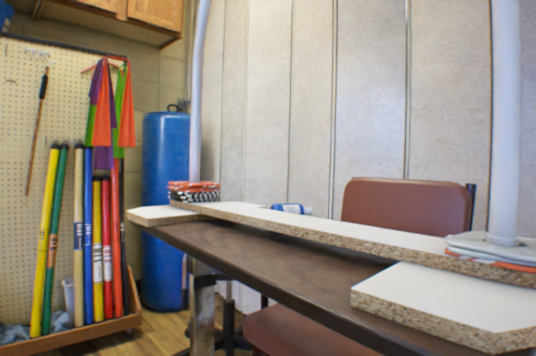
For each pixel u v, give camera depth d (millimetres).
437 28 1058
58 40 1664
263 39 1698
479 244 314
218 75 2059
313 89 1452
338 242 426
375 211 1047
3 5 1298
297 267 386
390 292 269
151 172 1791
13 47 1297
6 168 1306
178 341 1515
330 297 297
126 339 1503
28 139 1359
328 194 1364
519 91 306
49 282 1312
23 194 1354
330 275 359
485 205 929
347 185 1147
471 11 955
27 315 1368
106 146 1494
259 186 1721
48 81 1401
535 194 846
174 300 1813
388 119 1209
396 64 1187
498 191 317
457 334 214
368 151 1256
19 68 1319
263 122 1702
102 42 1831
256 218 546
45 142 1404
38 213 1397
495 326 204
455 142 1012
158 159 1777
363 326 246
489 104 918
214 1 2079
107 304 1461
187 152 1829
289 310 914
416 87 1135
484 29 923
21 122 1337
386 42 1207
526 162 859
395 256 367
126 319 1465
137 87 1999
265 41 1690
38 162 1390
